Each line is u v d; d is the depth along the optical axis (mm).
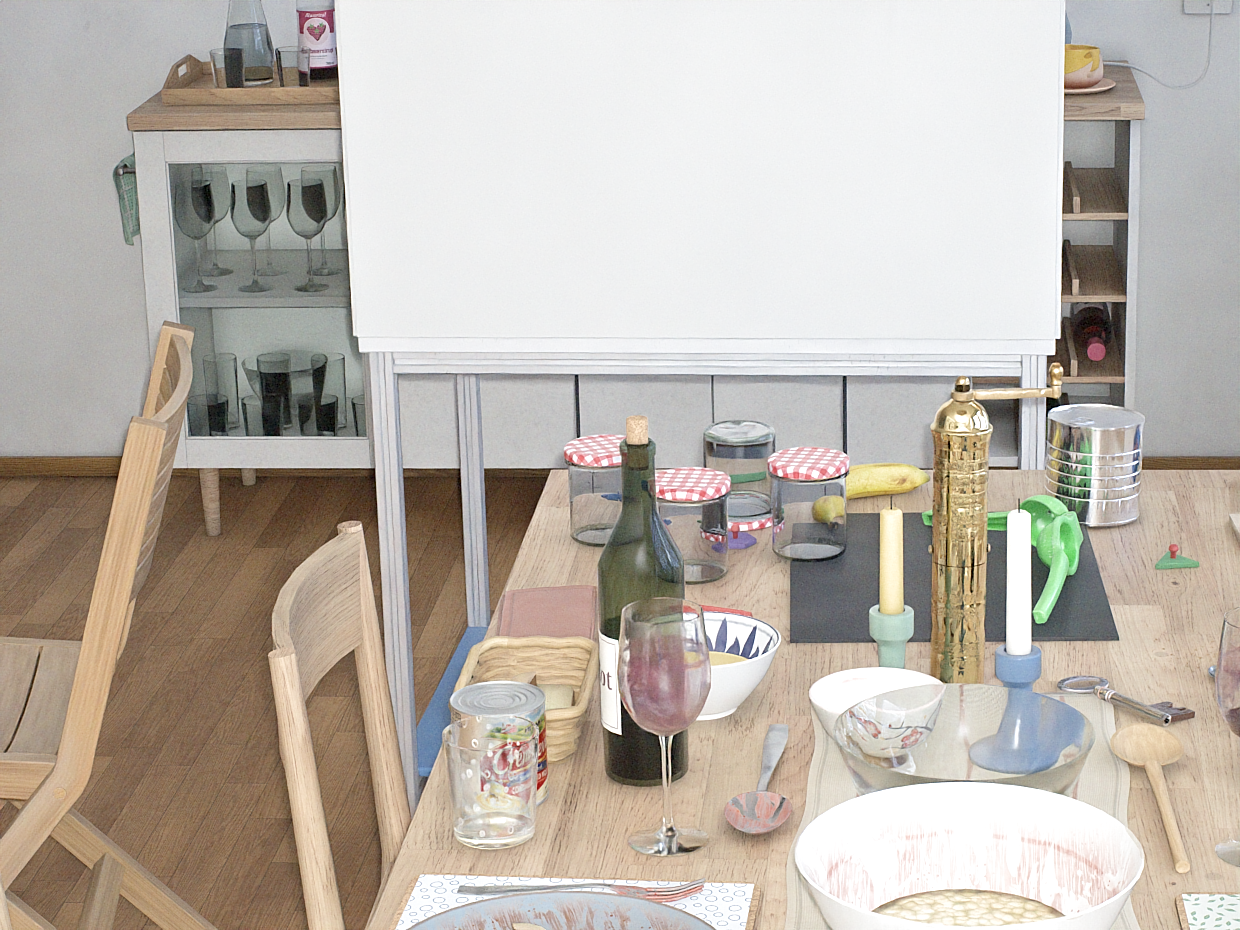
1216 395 5834
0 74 5870
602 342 3738
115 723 4785
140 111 5422
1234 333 5795
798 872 2396
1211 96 5665
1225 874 2373
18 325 6019
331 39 5614
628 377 5465
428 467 5551
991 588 3025
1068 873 2229
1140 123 5263
